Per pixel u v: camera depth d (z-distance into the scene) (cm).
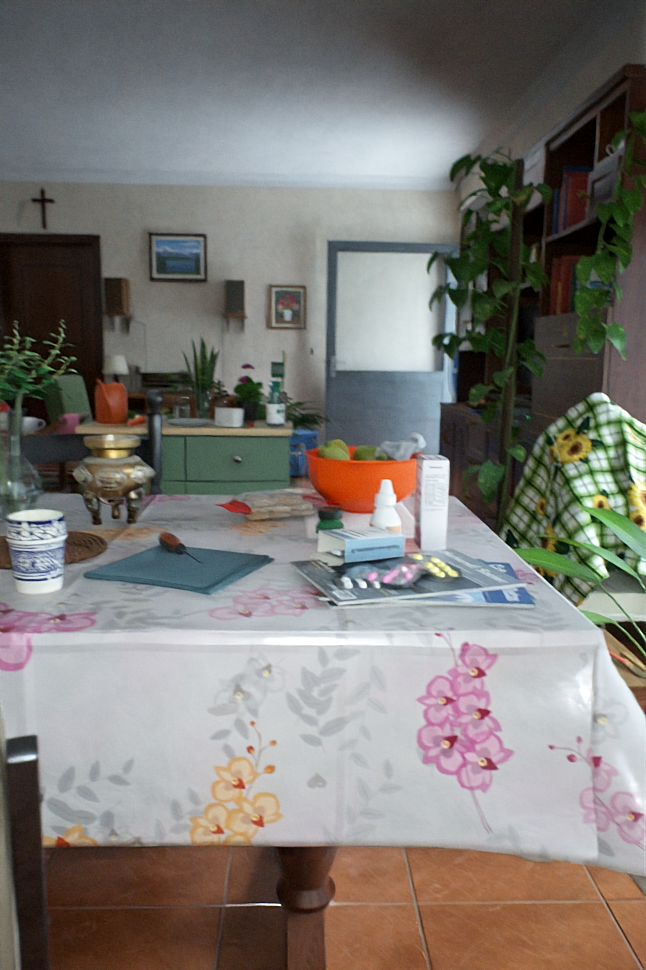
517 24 368.5
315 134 556.3
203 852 169.9
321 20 367.1
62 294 712.5
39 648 88.6
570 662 91.0
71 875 161.8
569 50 395.3
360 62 418.9
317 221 695.6
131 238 692.1
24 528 100.5
